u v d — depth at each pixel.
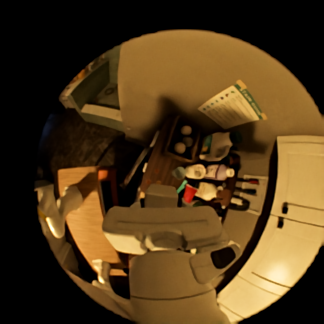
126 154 1.237
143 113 0.541
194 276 0.050
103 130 0.985
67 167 0.687
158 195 0.186
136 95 0.352
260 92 0.167
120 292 0.932
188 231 0.124
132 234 0.092
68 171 0.322
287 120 0.189
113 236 0.084
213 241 0.122
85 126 0.778
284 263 0.113
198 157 0.633
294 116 0.137
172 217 0.147
